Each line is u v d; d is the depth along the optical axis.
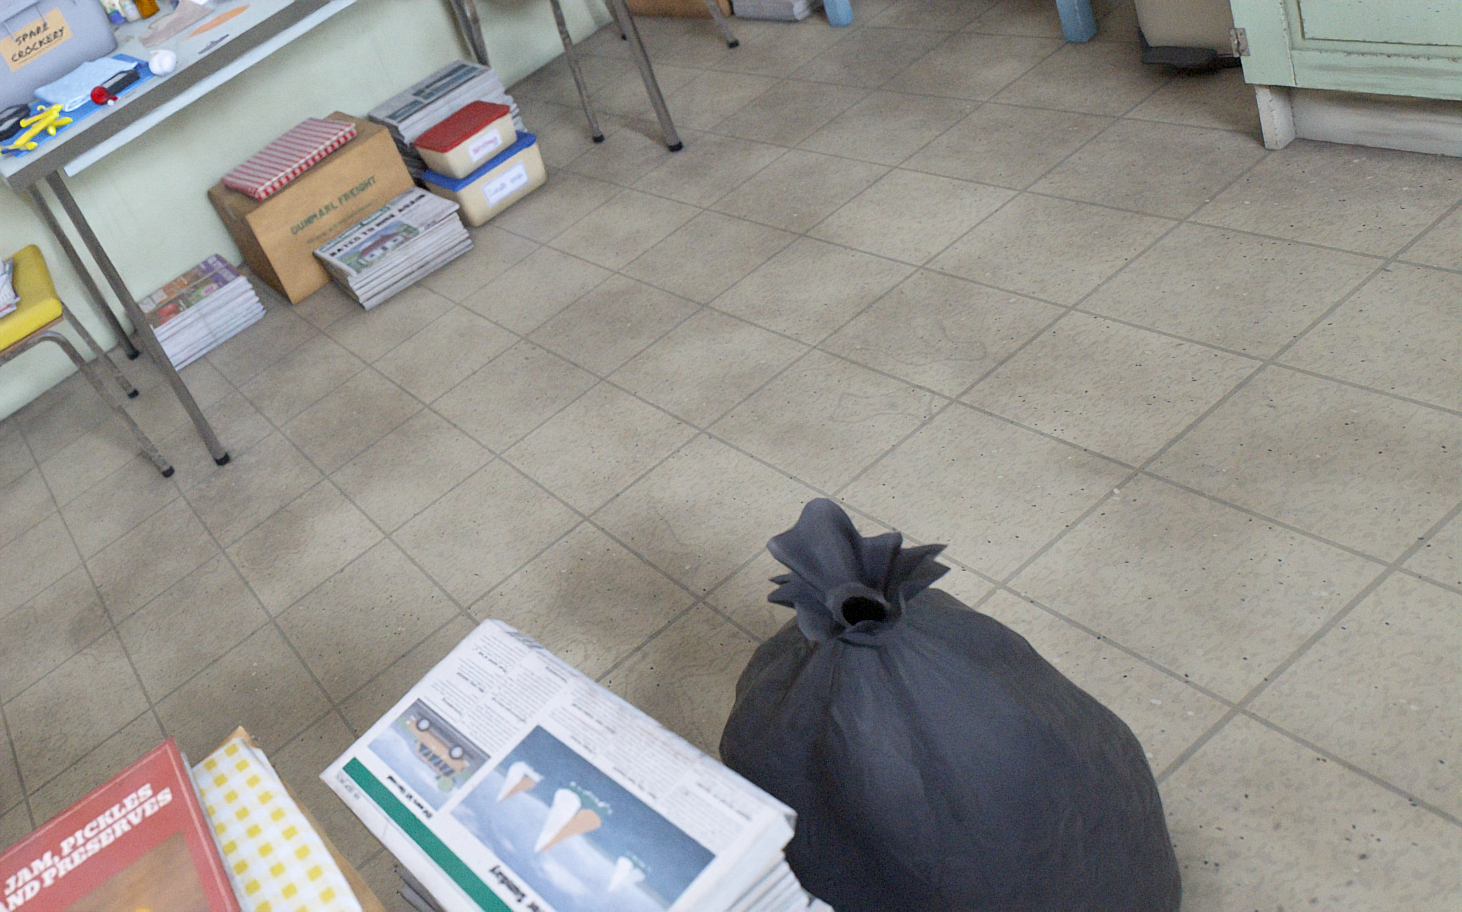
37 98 2.411
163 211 2.971
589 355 2.015
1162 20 1.920
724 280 2.016
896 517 1.439
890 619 0.928
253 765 0.879
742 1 2.862
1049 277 1.662
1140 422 1.392
